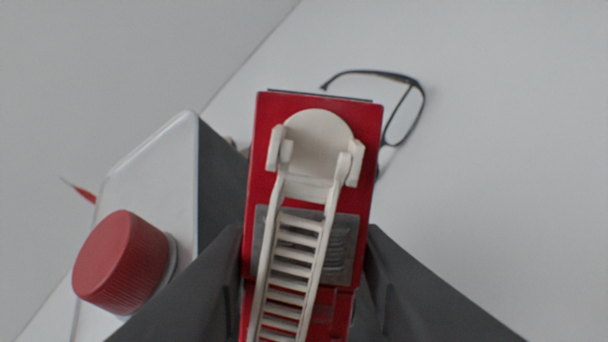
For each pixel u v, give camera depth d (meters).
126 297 0.135
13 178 0.564
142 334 0.067
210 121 0.628
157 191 0.183
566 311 0.238
